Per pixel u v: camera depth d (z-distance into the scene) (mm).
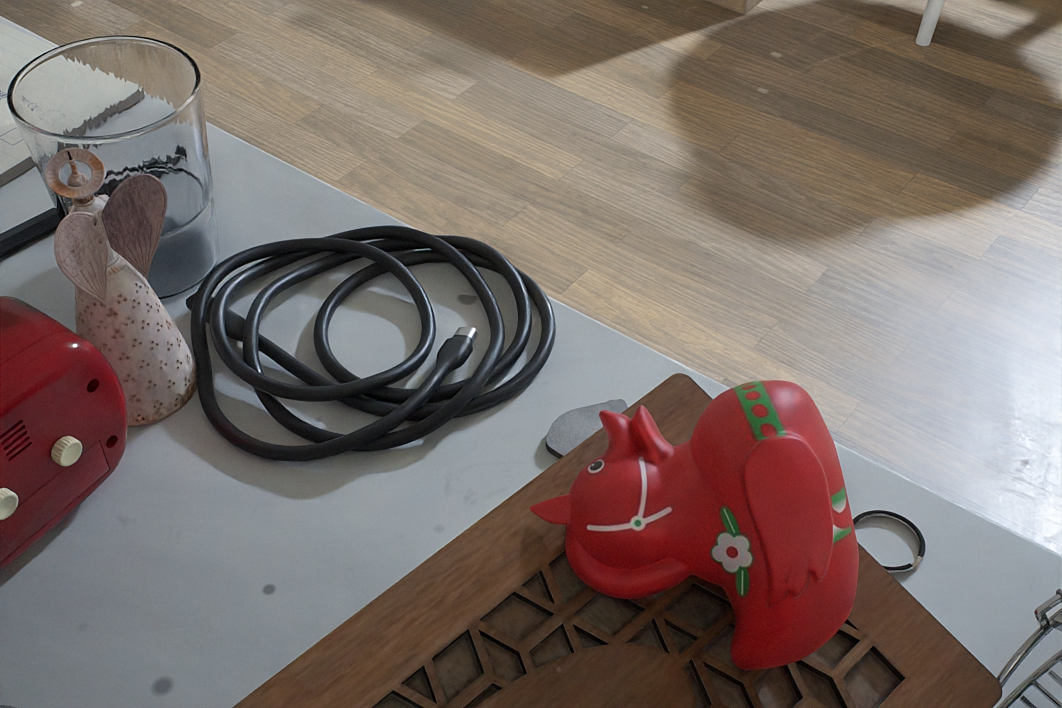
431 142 1973
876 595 448
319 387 568
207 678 484
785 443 384
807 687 428
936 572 516
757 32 2184
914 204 1860
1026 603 506
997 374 1624
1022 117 2004
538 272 1763
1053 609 504
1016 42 2150
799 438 386
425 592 415
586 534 409
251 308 598
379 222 670
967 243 1800
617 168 1926
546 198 1877
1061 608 457
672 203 1867
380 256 631
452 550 424
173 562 520
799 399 400
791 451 383
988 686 438
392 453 559
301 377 585
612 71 2106
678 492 403
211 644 494
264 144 1970
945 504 539
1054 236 1808
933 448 1540
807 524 379
